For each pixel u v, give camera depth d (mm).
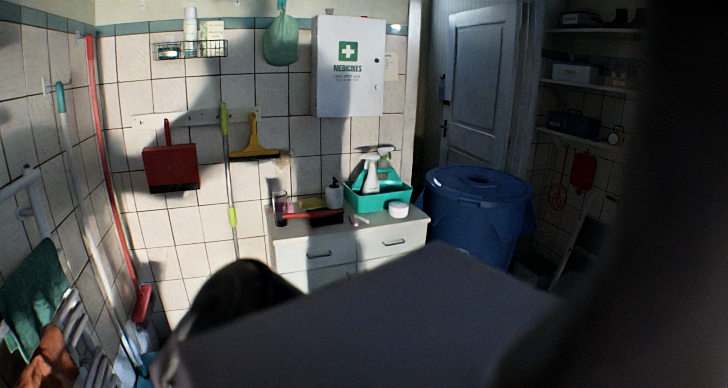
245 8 1331
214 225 1590
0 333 399
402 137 1810
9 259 556
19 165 635
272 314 162
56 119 839
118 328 1143
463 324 158
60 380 527
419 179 4282
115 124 1269
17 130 628
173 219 1501
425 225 1587
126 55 1201
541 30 1932
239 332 147
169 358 232
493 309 168
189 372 121
